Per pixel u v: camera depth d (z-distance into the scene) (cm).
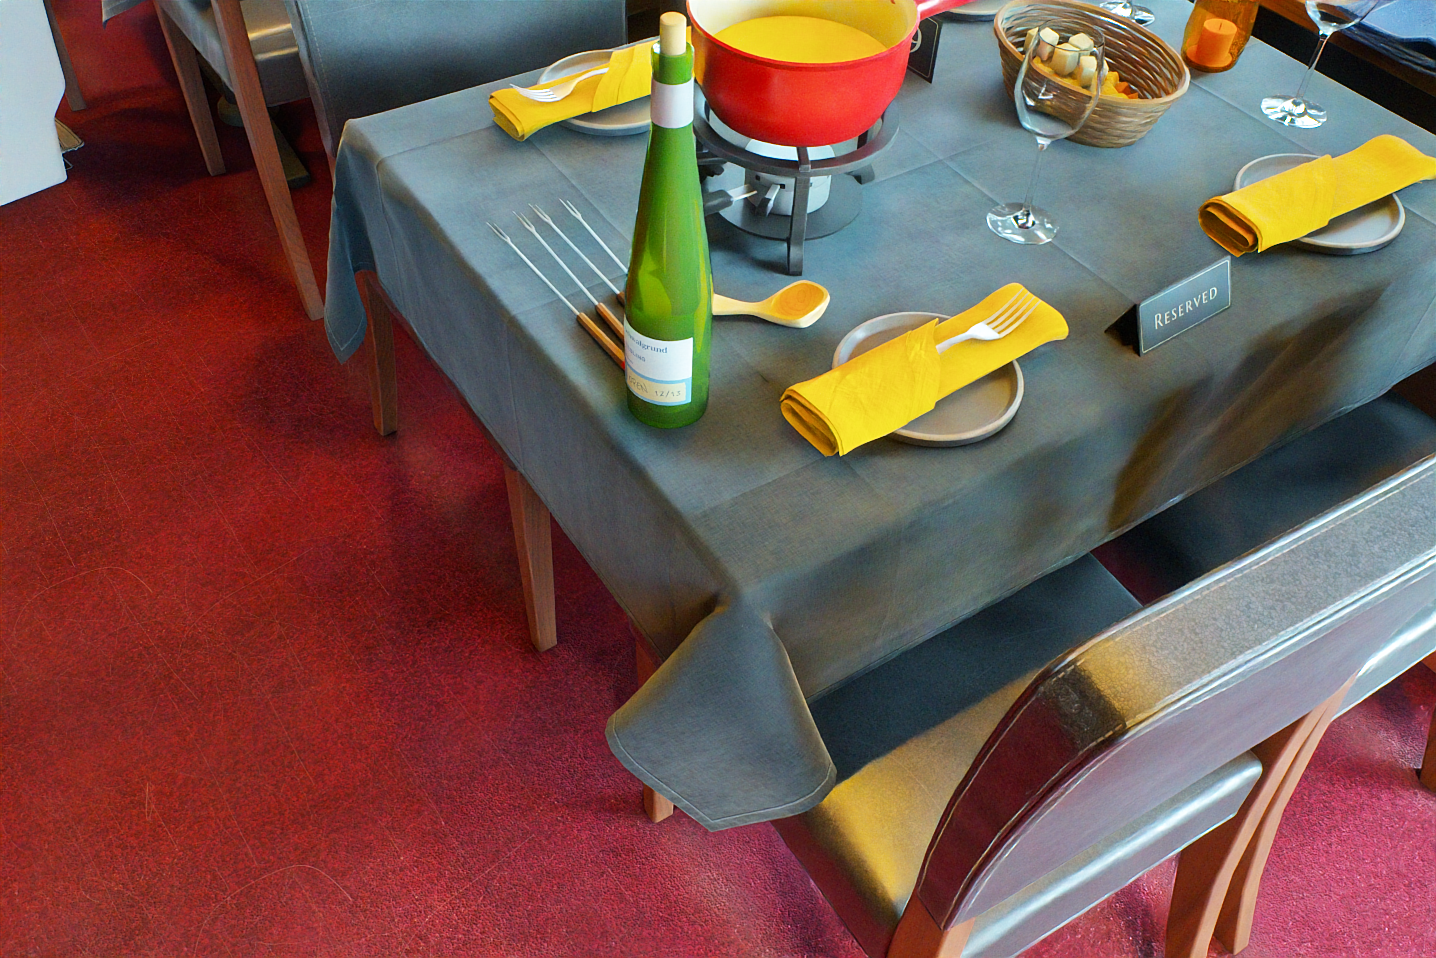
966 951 108.5
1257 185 130.9
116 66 288.7
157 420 213.3
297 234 223.1
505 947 154.6
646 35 308.6
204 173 262.1
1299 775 138.4
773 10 126.3
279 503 201.8
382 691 178.7
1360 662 107.6
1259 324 122.0
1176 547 139.2
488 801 167.8
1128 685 71.6
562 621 188.1
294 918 156.2
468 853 162.7
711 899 159.7
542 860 162.4
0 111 241.3
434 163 135.2
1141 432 116.9
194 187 258.6
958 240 129.4
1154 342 118.5
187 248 245.0
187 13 214.5
